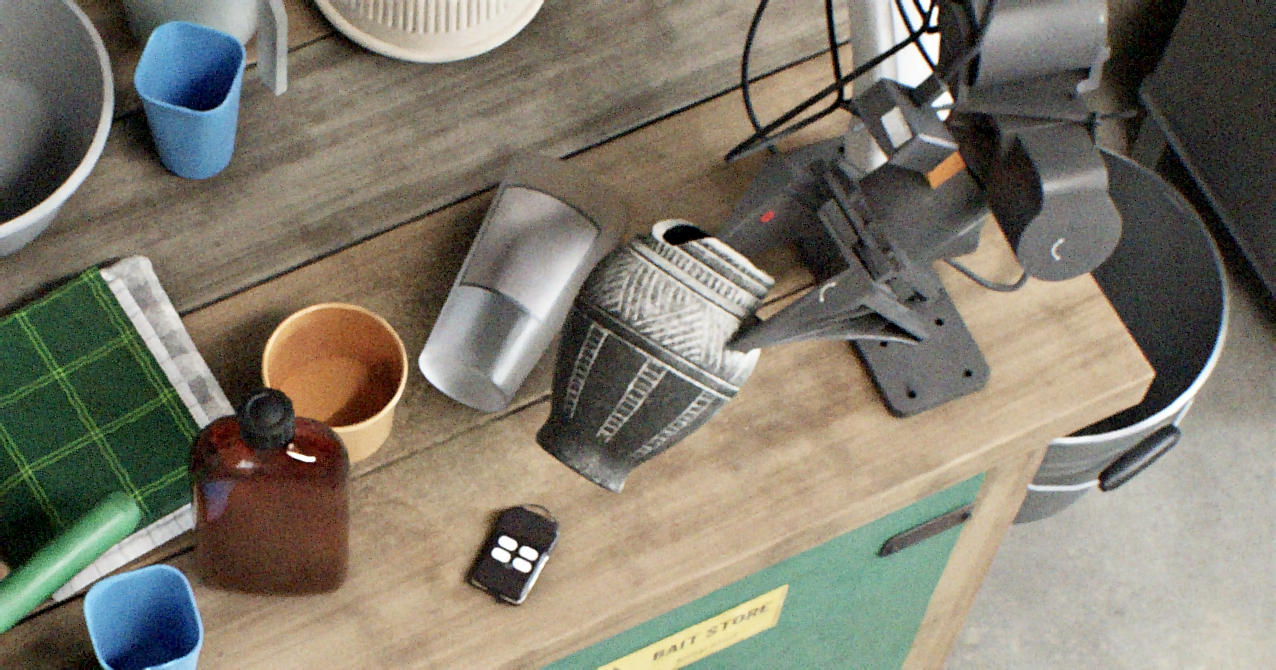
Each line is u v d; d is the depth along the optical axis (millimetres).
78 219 2033
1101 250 1635
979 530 2202
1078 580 2855
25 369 1960
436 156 2054
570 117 2066
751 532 1939
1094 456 2691
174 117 1965
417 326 2001
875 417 1973
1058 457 2675
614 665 2056
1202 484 2896
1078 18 1612
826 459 1960
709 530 1940
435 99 2072
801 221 1738
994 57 1614
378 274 2017
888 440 1966
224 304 2007
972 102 1646
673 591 1930
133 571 1818
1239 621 2838
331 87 2076
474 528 1940
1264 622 2838
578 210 1944
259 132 2061
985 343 1995
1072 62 1628
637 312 1704
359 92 2074
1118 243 2818
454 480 1954
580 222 1944
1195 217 2716
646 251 1723
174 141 1996
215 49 1991
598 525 1941
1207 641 2830
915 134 1599
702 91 2075
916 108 1618
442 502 1948
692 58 2086
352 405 1967
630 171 2050
